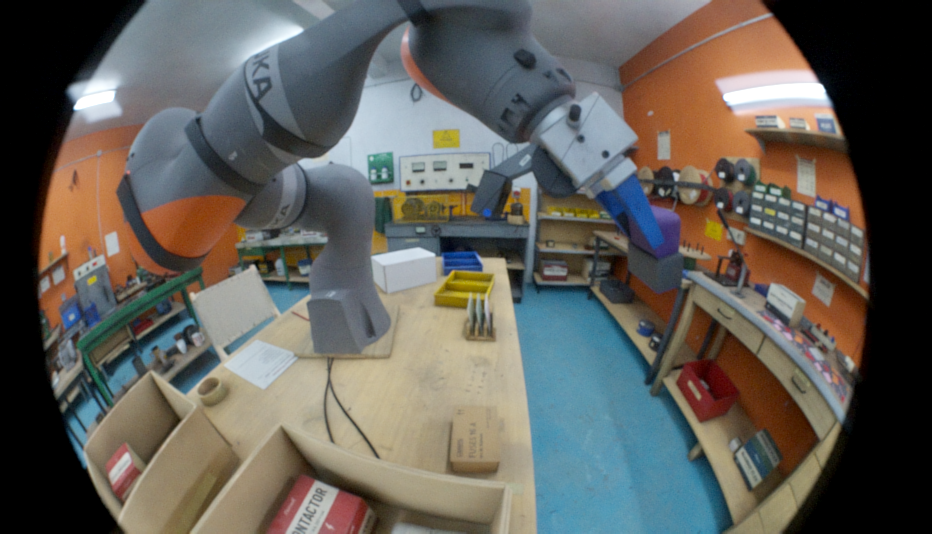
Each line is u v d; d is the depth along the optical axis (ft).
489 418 1.215
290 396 1.430
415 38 0.539
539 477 3.043
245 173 0.547
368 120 8.989
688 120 3.959
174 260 0.492
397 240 8.477
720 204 3.295
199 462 0.559
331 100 0.513
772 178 1.729
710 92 2.691
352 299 1.893
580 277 9.656
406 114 8.769
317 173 1.587
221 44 2.897
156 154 0.355
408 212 8.437
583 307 8.336
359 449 1.126
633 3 2.535
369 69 7.328
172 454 0.421
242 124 0.432
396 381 1.672
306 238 9.054
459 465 0.992
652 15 2.636
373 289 2.123
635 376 4.840
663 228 0.532
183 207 0.437
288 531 0.434
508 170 0.707
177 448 0.467
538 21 4.865
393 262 3.065
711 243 4.049
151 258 0.412
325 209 1.612
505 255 8.942
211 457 0.650
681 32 2.445
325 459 0.738
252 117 0.435
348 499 0.627
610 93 7.213
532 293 9.614
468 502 0.643
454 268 3.598
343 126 0.632
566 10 3.948
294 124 0.515
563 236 9.703
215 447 0.705
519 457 1.085
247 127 0.445
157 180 0.368
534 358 5.967
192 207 0.460
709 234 4.098
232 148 0.457
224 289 4.637
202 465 0.569
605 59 6.285
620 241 6.578
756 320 1.633
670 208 5.716
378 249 11.005
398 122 8.925
